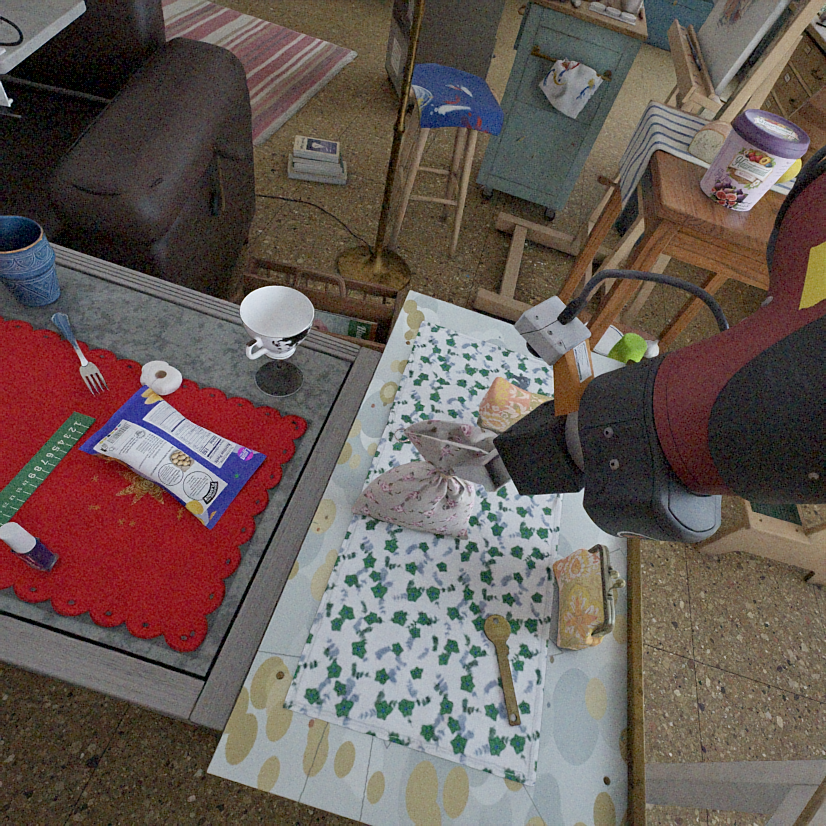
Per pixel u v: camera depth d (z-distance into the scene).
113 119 0.971
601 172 2.715
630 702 0.484
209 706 0.495
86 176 0.867
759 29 1.105
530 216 2.297
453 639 0.491
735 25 1.239
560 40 1.746
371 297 1.765
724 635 1.298
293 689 0.439
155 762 0.923
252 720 0.421
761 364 0.215
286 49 2.796
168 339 0.742
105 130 0.945
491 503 0.588
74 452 0.614
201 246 1.189
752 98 1.195
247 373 0.736
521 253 1.986
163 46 1.210
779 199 0.879
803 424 0.201
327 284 1.368
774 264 0.264
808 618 1.377
